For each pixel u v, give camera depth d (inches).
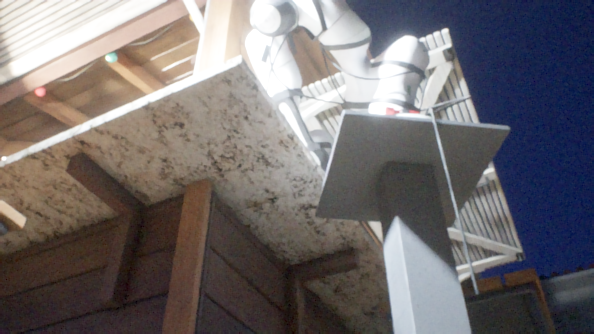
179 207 54.28
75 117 123.60
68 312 52.55
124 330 47.60
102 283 52.76
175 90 45.47
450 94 81.48
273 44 56.13
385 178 45.30
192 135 49.32
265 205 57.19
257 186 54.82
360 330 79.95
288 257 64.87
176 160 51.87
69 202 56.77
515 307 47.43
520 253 113.20
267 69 56.68
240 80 44.53
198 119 47.82
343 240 62.15
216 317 48.79
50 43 90.14
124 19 86.60
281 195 55.92
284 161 51.99
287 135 49.34
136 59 112.33
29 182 54.31
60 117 120.81
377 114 41.54
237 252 56.01
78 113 124.94
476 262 116.46
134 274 51.36
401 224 40.88
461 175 46.54
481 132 42.64
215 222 53.77
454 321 36.10
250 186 54.82
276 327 58.86
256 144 50.22
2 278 61.56
